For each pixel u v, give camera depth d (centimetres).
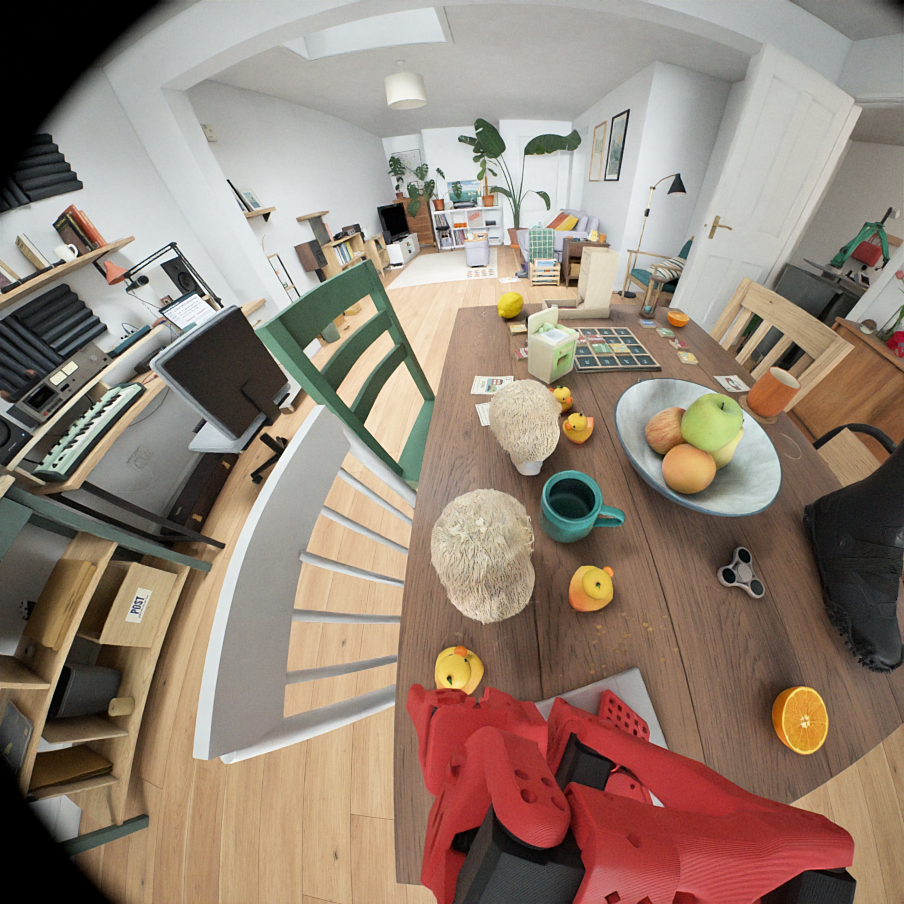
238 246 115.8
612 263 59.3
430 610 27.6
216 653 12.6
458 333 66.3
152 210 67.1
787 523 33.2
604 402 48.8
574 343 49.0
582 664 24.4
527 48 105.2
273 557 20.6
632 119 159.2
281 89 103.2
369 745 61.9
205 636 74.0
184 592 83.2
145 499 88.2
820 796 43.2
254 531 18.9
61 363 39.9
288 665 73.6
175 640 70.1
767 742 17.8
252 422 85.3
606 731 11.5
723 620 26.1
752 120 73.5
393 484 44.7
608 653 25.0
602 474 38.8
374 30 75.1
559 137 273.2
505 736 7.9
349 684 72.7
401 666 23.9
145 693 48.3
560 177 372.1
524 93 190.4
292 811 45.2
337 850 40.7
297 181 174.2
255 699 13.9
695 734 19.5
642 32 76.2
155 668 61.1
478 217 427.3
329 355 204.8
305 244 189.4
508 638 26.1
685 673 23.3
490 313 74.2
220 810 38.9
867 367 82.9
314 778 52.9
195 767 44.7
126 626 51.2
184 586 84.8
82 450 41.6
